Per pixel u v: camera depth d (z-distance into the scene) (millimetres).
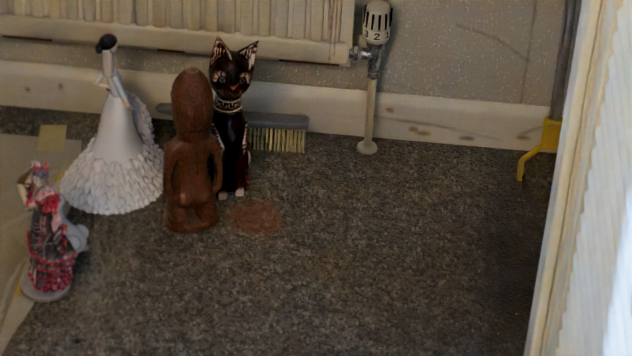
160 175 2761
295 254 2643
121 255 2608
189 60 2880
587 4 1744
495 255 2679
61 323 2463
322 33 2770
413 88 2892
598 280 1620
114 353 2417
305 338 2475
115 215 2693
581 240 1779
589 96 1797
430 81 2881
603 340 1551
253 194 2770
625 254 1465
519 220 2764
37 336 2435
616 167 1576
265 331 2482
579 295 1778
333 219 2728
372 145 2904
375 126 2925
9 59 2897
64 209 2694
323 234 2692
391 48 2845
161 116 2935
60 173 2775
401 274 2620
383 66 2868
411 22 2813
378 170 2855
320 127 2932
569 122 1822
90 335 2446
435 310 2552
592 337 1636
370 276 2610
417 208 2771
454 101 2897
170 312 2502
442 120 2910
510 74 2865
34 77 2899
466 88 2886
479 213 2772
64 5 2764
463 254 2675
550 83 2872
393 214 2752
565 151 1844
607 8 1709
